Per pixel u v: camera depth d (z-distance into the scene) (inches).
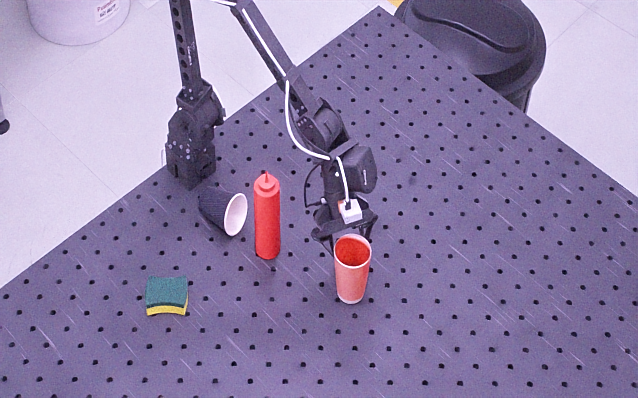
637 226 96.80
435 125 104.24
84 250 94.18
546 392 86.04
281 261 93.76
